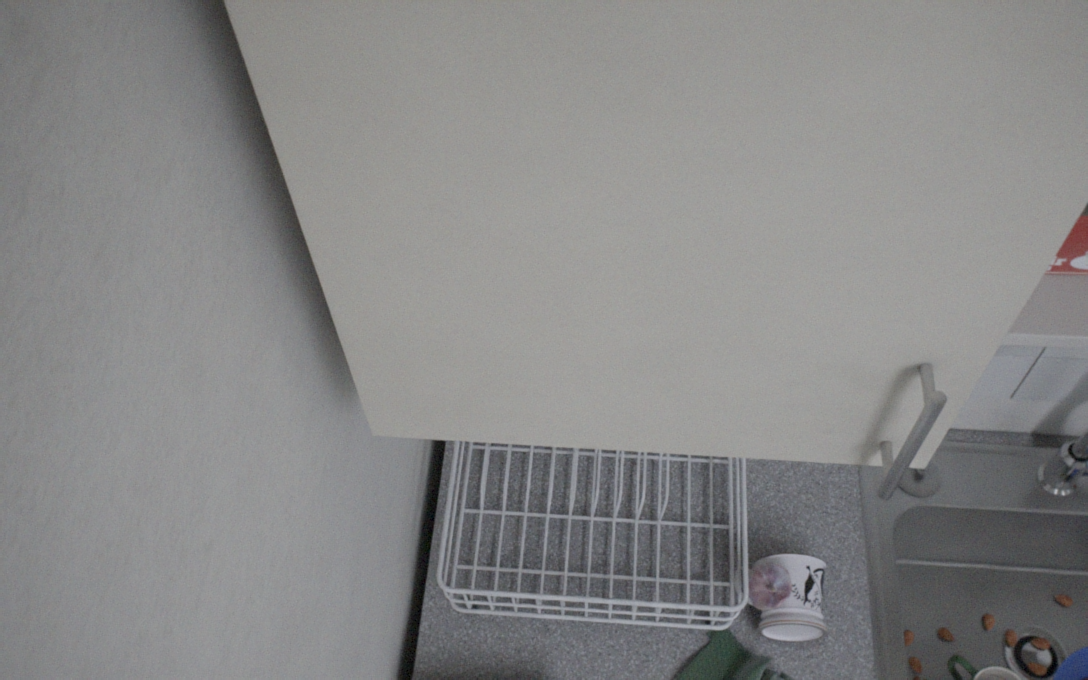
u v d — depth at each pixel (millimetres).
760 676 1345
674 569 1455
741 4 553
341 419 1049
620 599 1317
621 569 1456
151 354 610
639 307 789
